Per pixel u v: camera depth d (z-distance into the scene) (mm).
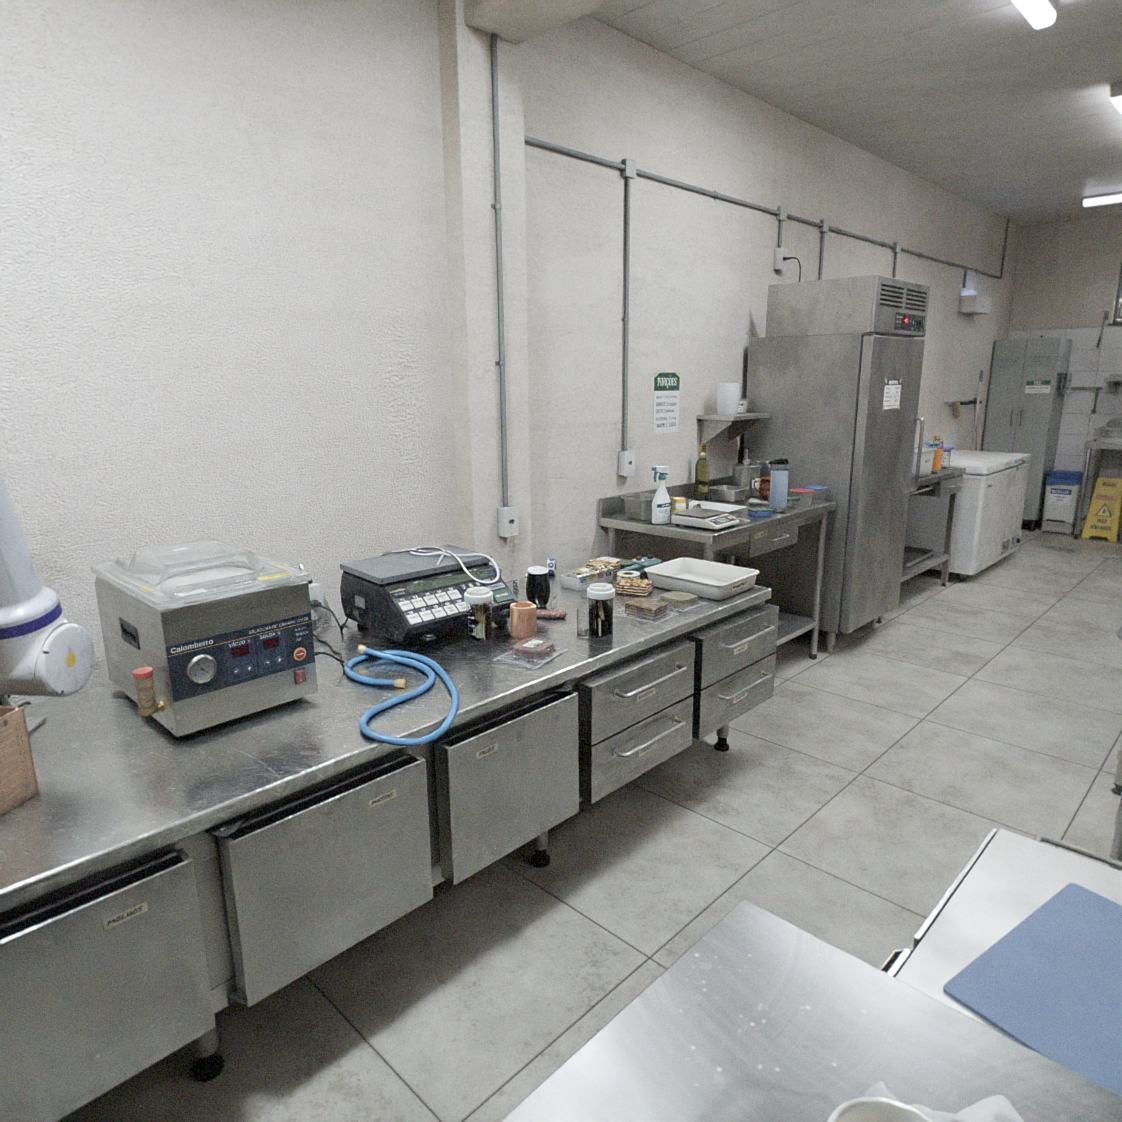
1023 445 7321
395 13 2447
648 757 2411
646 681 2337
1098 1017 801
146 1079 1670
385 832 1699
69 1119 1581
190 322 2152
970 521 5454
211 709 1744
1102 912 957
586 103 3097
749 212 4051
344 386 2523
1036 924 937
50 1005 1253
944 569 5482
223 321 2216
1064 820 2613
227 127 2141
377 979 1944
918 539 5729
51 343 1925
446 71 2572
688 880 2316
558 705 2057
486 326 2784
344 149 2396
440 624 2270
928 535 5673
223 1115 1587
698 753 3097
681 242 3678
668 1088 609
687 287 3768
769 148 4092
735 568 2992
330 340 2463
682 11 3000
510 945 2056
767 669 2904
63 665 1621
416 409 2740
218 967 1533
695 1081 614
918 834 2539
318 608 2533
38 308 1894
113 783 1542
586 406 3379
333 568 2600
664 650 2431
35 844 1341
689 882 2307
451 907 2206
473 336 2748
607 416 3490
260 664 1811
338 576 2619
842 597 4040
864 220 5018
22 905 1261
